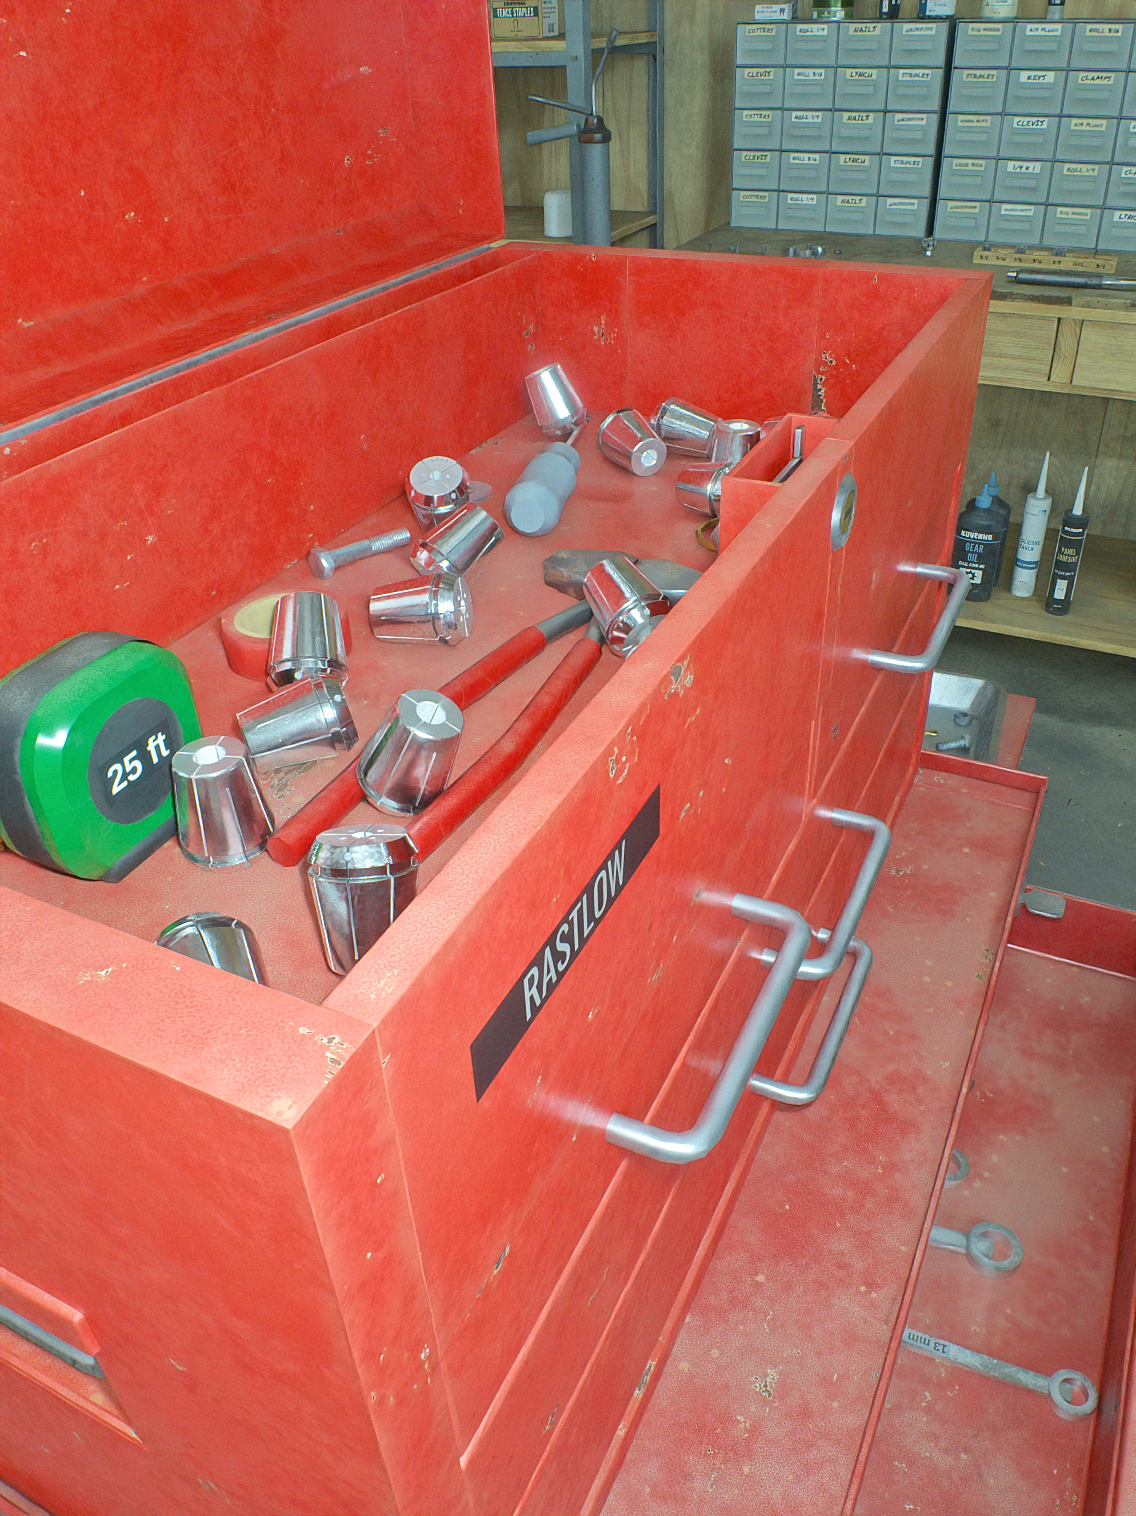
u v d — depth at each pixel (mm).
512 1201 278
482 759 426
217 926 329
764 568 356
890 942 715
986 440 2695
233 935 327
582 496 668
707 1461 466
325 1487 269
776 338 719
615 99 2659
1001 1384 602
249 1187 198
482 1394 296
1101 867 2083
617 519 638
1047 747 2406
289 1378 240
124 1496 373
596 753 264
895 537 555
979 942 712
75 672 368
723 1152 517
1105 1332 622
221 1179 201
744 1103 536
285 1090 187
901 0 2308
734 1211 563
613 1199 368
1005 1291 646
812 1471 461
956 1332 627
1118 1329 592
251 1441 276
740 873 425
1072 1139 729
